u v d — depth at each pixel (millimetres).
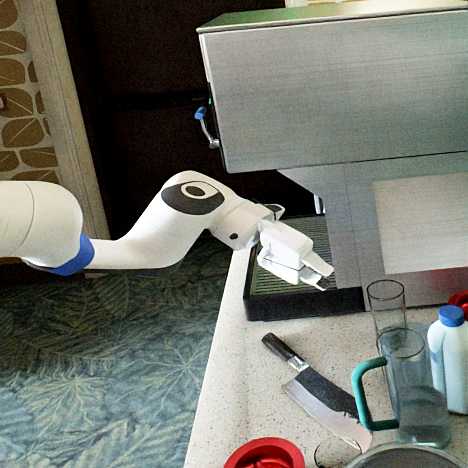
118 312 2602
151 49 3107
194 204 873
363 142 1145
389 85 1127
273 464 820
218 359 1111
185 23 3091
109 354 2309
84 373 2207
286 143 1139
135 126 3175
